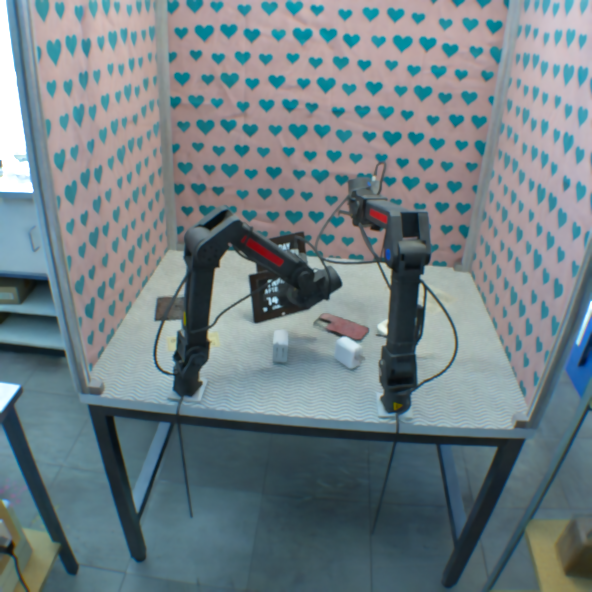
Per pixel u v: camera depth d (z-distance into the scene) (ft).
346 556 5.454
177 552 5.384
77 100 3.459
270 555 5.428
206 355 3.819
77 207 3.671
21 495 5.823
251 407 3.902
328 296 4.074
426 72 4.981
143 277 5.317
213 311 5.031
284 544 5.561
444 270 6.022
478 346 4.716
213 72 5.134
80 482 6.100
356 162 5.532
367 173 5.586
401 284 3.517
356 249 6.065
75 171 3.575
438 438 3.919
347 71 5.043
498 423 3.833
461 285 5.724
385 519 5.903
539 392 3.597
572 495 6.183
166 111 5.279
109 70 3.920
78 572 5.040
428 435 3.908
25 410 7.101
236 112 5.339
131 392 3.963
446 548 5.549
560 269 3.615
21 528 4.305
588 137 3.230
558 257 3.660
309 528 5.765
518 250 4.491
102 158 4.016
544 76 3.970
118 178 4.399
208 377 4.178
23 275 7.275
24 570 4.358
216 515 5.856
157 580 5.062
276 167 5.625
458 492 5.398
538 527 3.980
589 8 3.160
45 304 7.857
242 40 4.950
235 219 3.357
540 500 3.930
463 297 5.493
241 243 3.516
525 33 4.380
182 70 5.138
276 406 3.926
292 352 4.525
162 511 5.846
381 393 4.054
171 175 5.660
